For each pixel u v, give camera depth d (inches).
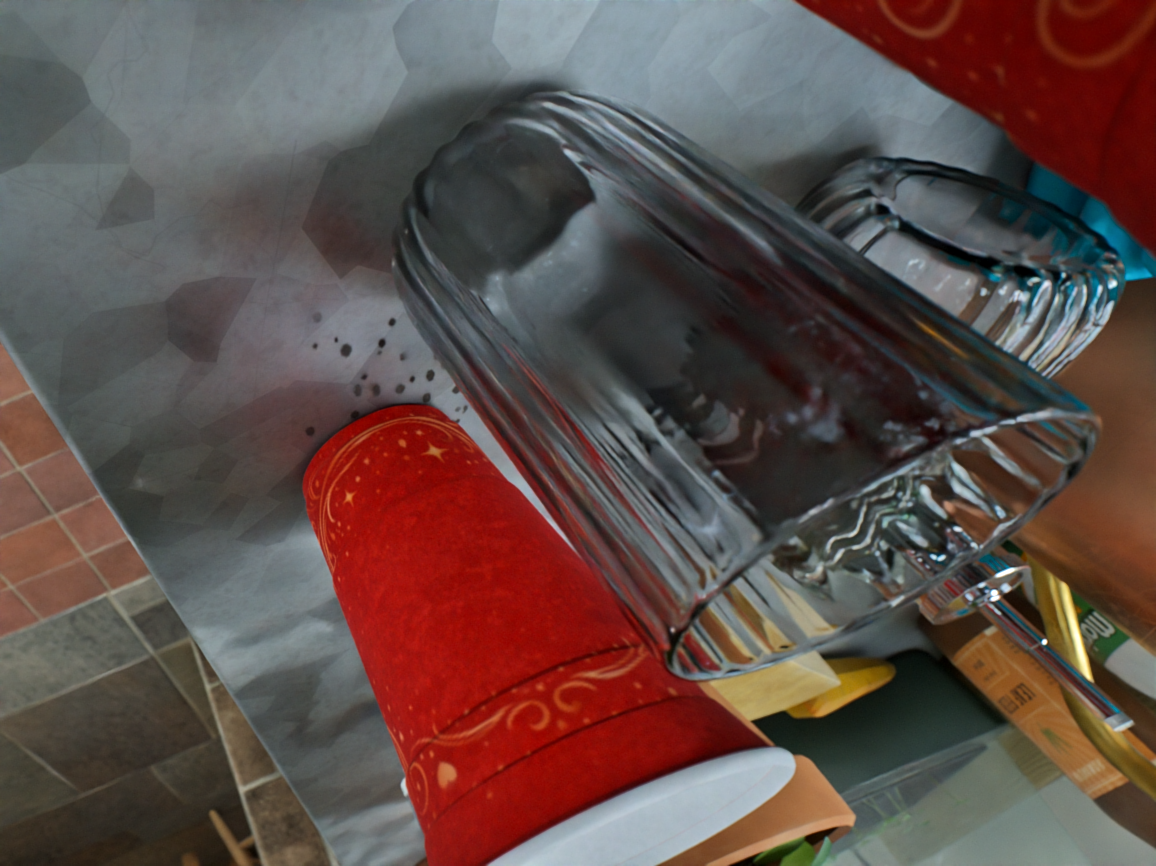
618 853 8.04
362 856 22.17
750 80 7.57
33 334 7.22
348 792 18.18
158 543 9.85
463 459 8.62
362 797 18.70
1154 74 2.86
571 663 6.73
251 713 13.90
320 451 9.36
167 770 97.85
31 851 102.92
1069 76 3.18
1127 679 16.25
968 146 9.10
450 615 7.37
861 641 21.74
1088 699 9.71
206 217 6.90
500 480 8.49
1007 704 19.68
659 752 6.06
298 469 9.64
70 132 6.06
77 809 98.11
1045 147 3.52
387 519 8.25
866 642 21.95
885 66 7.93
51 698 78.40
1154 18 2.83
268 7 5.85
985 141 9.13
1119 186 3.20
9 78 5.67
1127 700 17.92
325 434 9.34
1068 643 14.09
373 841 21.47
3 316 7.00
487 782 6.48
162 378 8.02
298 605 11.84
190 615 11.18
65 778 91.30
